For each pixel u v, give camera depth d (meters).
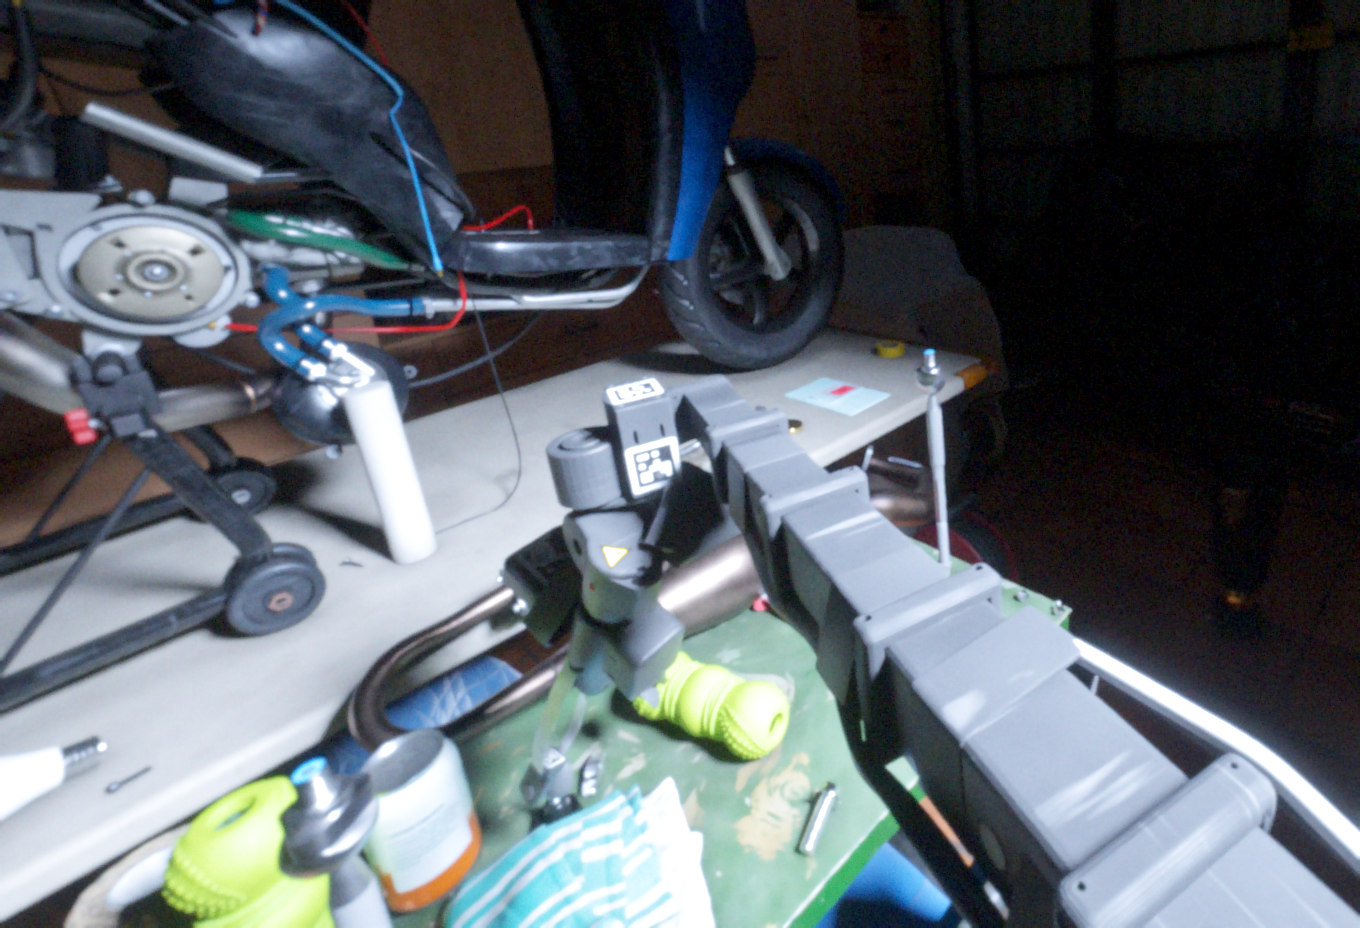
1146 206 2.258
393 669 0.650
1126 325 2.363
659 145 1.074
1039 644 0.211
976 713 0.192
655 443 0.427
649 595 0.422
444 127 1.905
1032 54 3.198
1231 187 2.412
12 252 0.714
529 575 0.482
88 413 0.728
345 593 0.846
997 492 2.401
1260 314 2.164
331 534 0.984
